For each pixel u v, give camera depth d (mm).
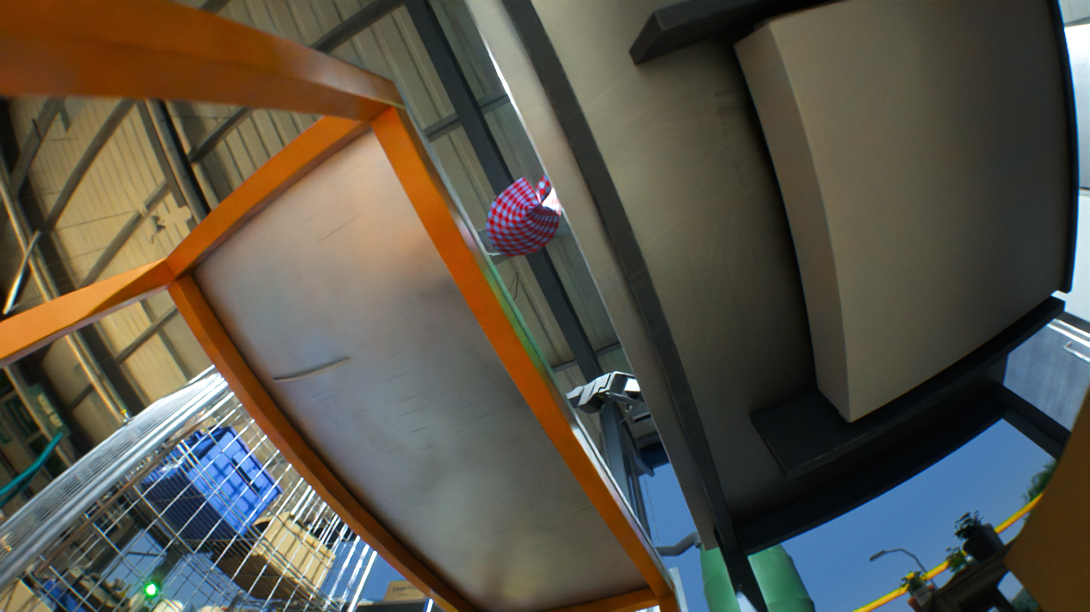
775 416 538
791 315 511
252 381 506
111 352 4620
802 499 637
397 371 505
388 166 414
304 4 3047
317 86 232
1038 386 1189
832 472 621
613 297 507
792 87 306
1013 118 288
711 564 1620
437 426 534
